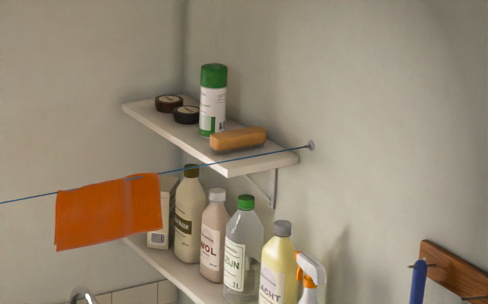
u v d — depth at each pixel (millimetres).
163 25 3048
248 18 2788
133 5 2985
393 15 2306
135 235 3171
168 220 3051
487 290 2169
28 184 3023
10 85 2900
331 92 2536
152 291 3329
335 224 2606
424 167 2299
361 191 2498
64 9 2897
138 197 2458
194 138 2794
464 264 2218
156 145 3170
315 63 2572
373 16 2363
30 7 2852
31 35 2879
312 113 2614
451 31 2165
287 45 2658
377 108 2401
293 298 2631
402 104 2327
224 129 2804
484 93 2114
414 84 2284
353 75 2455
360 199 2506
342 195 2564
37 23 2876
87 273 3209
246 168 2626
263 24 2734
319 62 2558
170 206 3050
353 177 2516
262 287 2676
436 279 2296
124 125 3099
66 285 3190
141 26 3018
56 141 3018
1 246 3049
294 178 2725
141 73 3068
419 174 2316
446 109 2213
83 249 3175
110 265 3237
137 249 3105
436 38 2205
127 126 3104
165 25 3051
